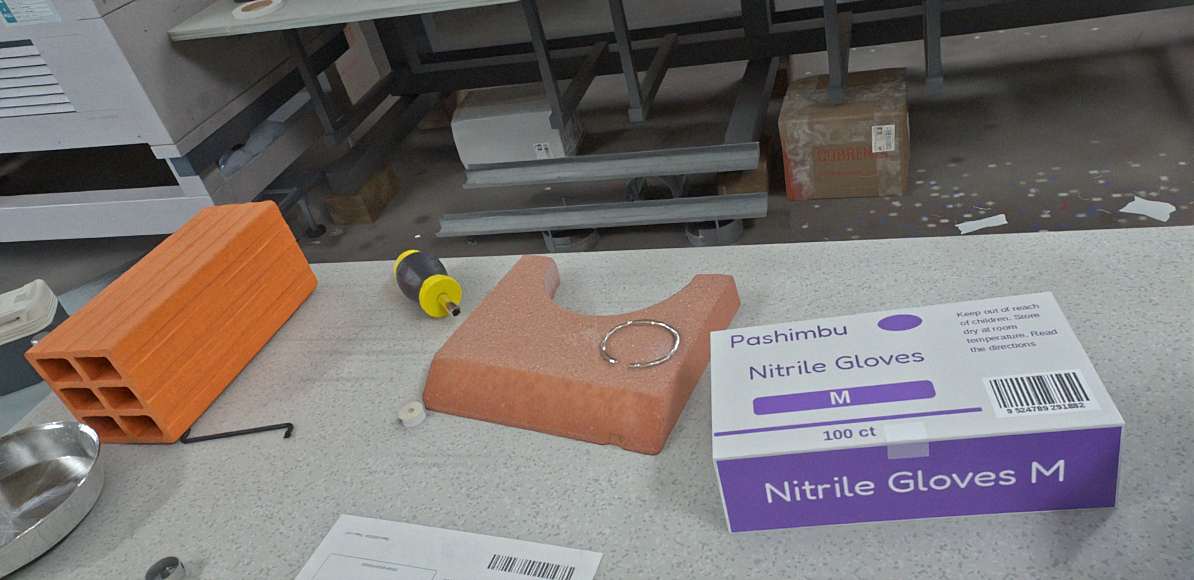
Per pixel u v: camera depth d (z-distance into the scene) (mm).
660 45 2942
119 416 806
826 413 580
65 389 809
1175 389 635
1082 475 555
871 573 563
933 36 2294
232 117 2716
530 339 779
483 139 3032
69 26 2378
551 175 2645
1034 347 592
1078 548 551
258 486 745
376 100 3114
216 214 933
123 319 790
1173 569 531
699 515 625
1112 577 533
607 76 3627
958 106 2823
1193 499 565
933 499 575
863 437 558
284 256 936
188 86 2566
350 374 844
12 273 3218
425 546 653
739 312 799
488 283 923
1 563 701
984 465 556
